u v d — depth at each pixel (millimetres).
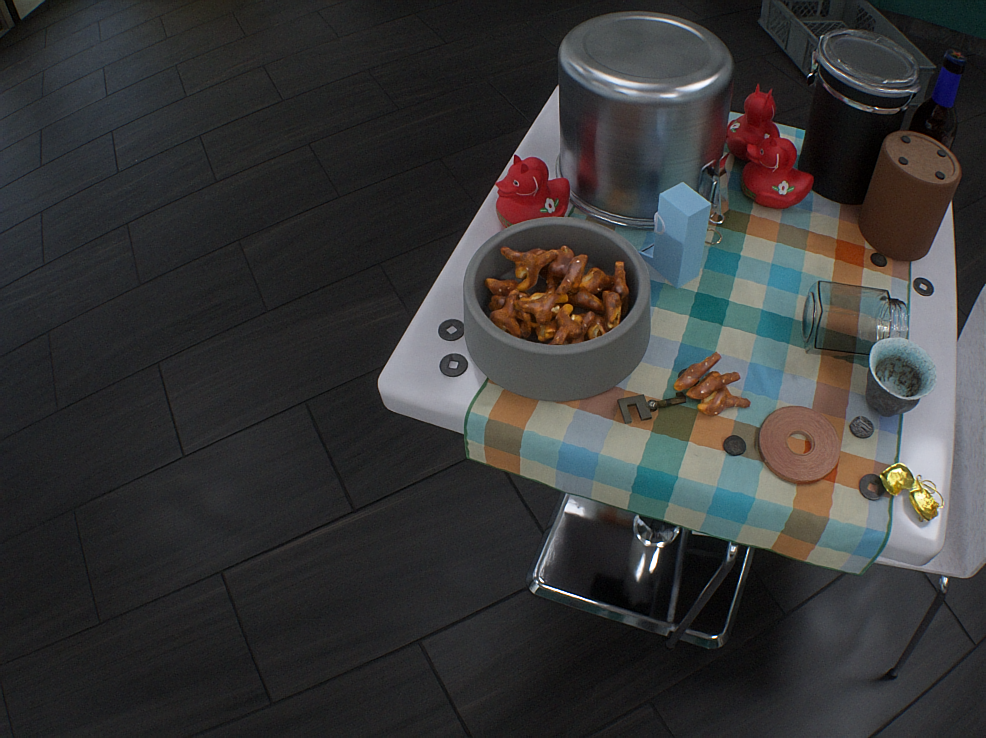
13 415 1721
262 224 2044
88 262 2032
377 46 2576
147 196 2183
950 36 2456
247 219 2063
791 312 770
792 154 805
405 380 755
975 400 1002
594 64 737
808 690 1224
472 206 2015
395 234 1973
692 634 1293
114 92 2624
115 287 1957
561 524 1441
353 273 1902
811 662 1255
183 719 1266
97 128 2476
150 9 3084
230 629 1377
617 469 691
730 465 671
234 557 1469
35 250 2099
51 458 1635
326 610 1394
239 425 1658
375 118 2298
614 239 749
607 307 708
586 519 1443
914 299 770
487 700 1275
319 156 2204
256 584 1432
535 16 2630
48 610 1402
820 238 831
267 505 1536
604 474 701
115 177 2268
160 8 3070
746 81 2314
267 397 1697
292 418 1659
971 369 1031
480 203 2020
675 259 769
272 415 1668
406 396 749
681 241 743
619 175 801
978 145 2100
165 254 2013
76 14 3236
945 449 659
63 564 1468
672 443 690
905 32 2537
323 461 1590
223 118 2393
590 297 724
